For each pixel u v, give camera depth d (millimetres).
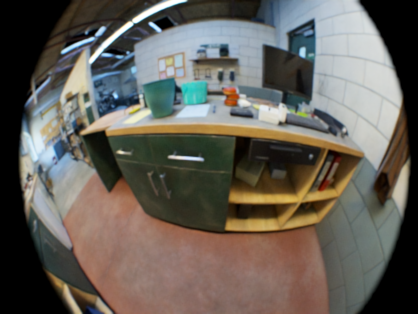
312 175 519
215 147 474
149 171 615
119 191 1253
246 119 465
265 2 1500
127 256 670
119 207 1064
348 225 376
